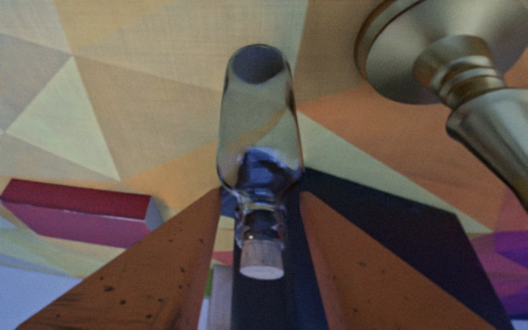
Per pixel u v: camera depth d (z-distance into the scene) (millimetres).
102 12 166
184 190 285
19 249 526
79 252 478
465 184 234
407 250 211
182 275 65
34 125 247
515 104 99
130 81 198
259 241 95
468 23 128
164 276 64
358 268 65
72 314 51
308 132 210
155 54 181
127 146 248
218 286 400
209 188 277
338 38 160
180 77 190
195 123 217
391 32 138
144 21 167
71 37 181
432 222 243
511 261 329
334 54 166
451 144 204
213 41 170
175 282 62
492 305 203
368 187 244
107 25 172
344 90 182
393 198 247
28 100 226
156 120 220
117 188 301
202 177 265
